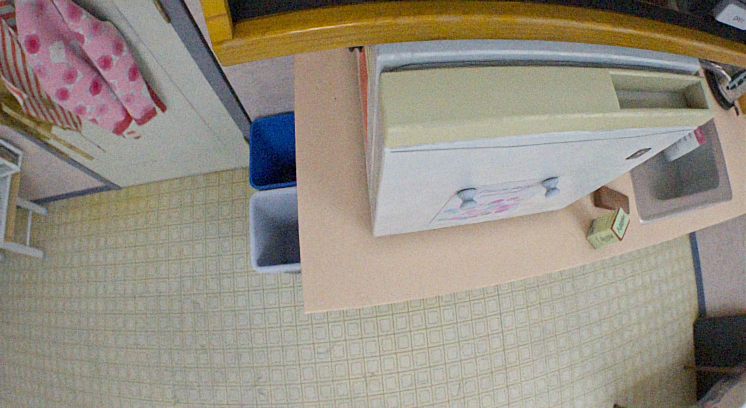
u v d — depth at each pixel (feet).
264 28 0.799
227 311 5.044
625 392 4.824
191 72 3.131
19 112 2.182
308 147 2.474
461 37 0.888
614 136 1.089
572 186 1.729
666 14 0.892
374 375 4.910
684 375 4.847
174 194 5.428
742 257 4.040
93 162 4.314
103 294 4.982
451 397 4.852
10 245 4.124
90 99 2.494
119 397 4.601
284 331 5.014
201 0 0.710
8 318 4.687
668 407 4.717
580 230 2.389
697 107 1.023
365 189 2.416
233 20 0.791
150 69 2.920
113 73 2.393
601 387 4.859
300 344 4.980
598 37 0.891
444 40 0.951
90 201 5.345
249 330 4.995
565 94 0.929
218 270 5.179
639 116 0.940
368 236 2.345
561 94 0.928
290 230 5.318
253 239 3.809
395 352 4.993
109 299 4.971
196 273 5.153
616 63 1.009
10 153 3.291
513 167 1.289
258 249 3.936
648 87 1.048
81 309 4.890
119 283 5.045
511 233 2.372
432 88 0.914
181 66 3.011
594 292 5.231
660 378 4.857
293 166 5.457
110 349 4.777
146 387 4.685
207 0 0.713
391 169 1.146
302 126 2.509
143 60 2.779
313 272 2.282
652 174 3.105
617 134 1.073
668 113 0.942
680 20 0.894
